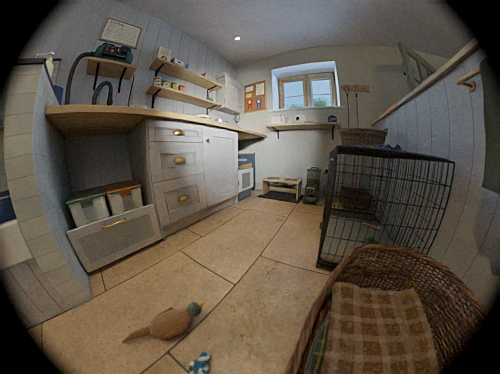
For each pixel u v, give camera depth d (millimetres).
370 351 131
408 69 577
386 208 905
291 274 598
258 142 2163
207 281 551
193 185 1027
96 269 418
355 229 834
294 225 1101
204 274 593
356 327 222
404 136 631
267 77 1818
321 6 610
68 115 250
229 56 1683
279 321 361
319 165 1775
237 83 1878
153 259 637
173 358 188
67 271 194
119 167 883
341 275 423
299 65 1549
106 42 405
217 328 329
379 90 1104
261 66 1808
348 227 878
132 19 454
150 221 728
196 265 650
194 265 648
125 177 943
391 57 830
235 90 1873
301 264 661
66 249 238
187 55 1173
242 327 341
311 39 1181
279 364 203
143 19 539
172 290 465
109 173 807
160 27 736
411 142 551
